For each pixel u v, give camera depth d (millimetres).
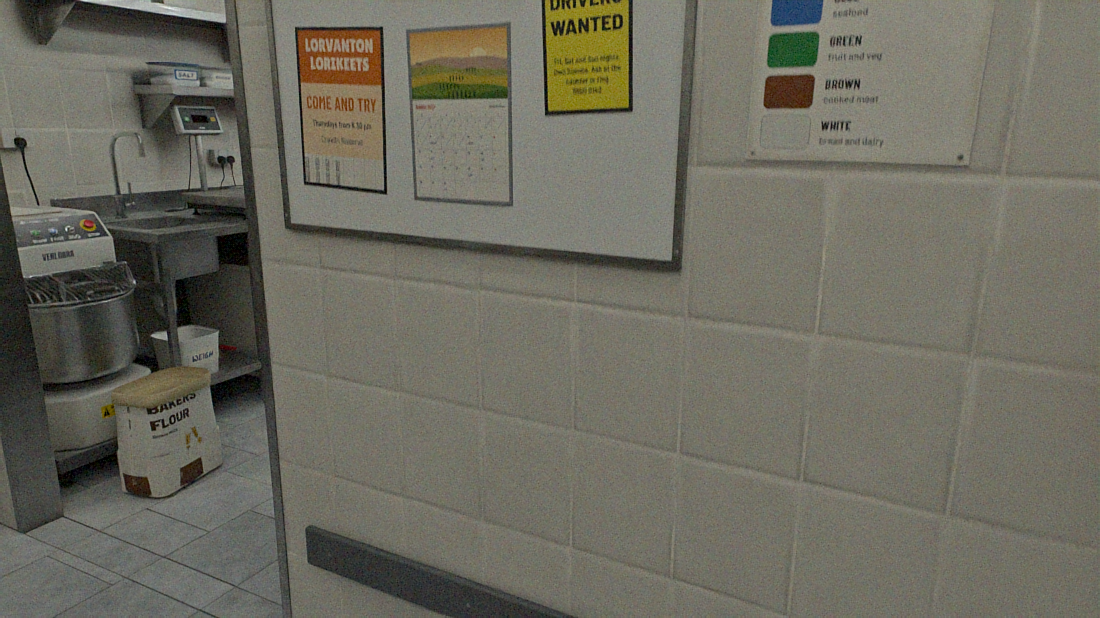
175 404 2706
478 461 1510
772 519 1235
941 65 981
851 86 1035
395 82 1390
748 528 1259
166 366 3278
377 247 1512
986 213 997
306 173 1545
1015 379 1024
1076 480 1017
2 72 3061
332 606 1832
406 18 1348
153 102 3532
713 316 1206
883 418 1116
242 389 3804
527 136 1284
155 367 3446
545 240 1312
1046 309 989
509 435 1458
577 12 1191
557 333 1354
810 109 1066
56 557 2360
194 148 3843
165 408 2668
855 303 1098
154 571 2285
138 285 3670
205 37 3825
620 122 1199
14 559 2351
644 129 1182
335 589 1812
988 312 1021
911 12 984
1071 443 1010
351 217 1515
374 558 1692
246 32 1550
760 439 1214
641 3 1141
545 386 1392
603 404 1341
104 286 2797
